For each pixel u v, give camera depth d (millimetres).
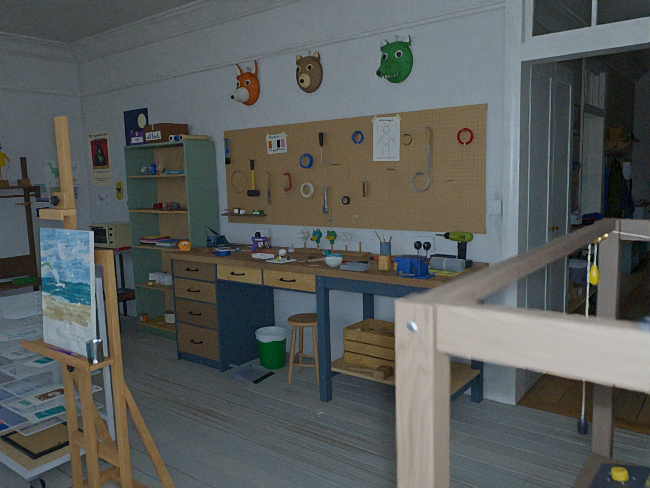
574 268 5359
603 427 1411
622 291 6443
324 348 3561
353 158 3985
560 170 4007
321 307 3533
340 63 3982
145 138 5004
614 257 1347
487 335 529
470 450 2935
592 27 3009
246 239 4810
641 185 9266
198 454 2988
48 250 2326
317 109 4160
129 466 2281
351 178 4018
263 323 4549
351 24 3884
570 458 2824
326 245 4269
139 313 5397
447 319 553
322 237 4284
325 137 4117
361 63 3873
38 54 5750
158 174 5418
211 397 3756
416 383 576
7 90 5562
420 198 3693
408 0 3595
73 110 6111
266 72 4428
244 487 2657
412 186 3680
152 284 5225
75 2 4538
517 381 3489
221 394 3796
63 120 2186
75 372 2314
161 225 5491
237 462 2891
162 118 5320
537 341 500
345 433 3172
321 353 3582
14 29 5281
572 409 3377
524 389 3618
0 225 5583
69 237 2211
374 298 4053
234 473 2785
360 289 3338
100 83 5896
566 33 3092
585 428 1328
